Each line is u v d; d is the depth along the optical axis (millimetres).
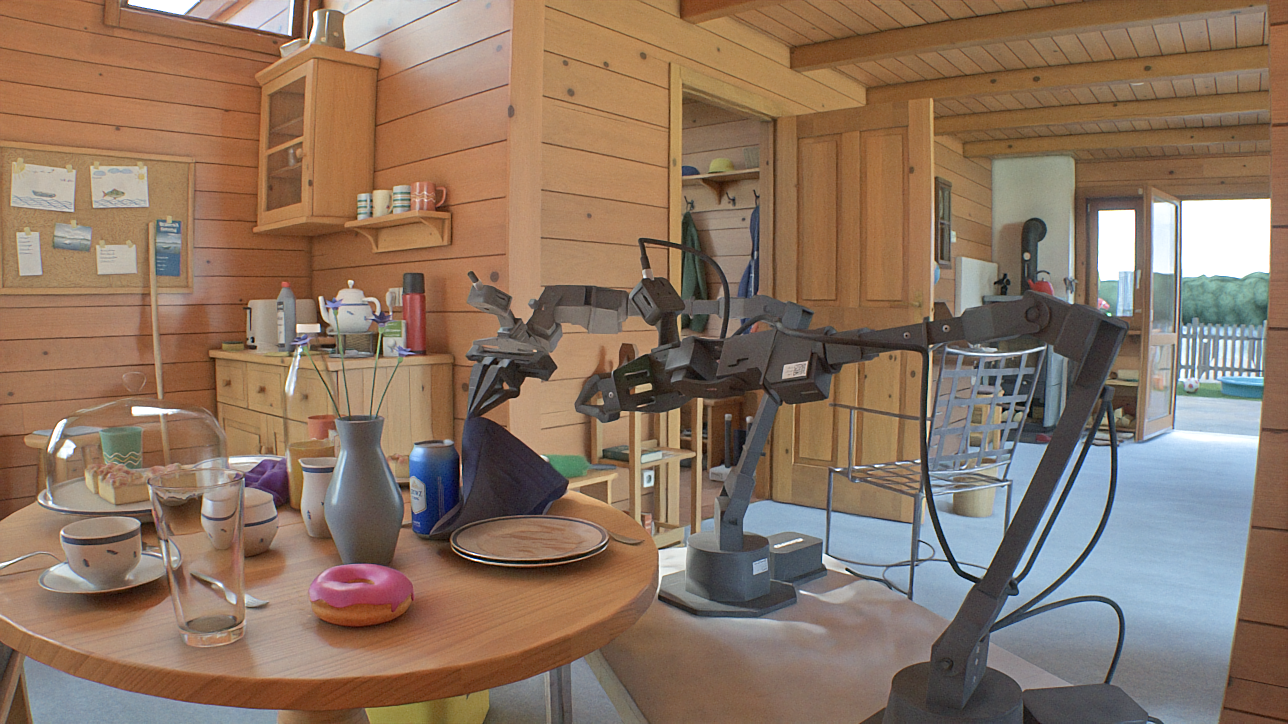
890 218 3678
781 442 4132
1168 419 6220
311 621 710
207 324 2854
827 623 1072
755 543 1183
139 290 2617
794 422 4091
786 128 3986
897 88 4716
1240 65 3484
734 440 4876
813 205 3931
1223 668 1982
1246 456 5140
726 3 3236
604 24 3035
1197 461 5023
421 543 982
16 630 628
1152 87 4313
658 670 930
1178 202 6114
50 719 1640
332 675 601
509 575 873
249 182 2942
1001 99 4910
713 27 3586
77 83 2383
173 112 2668
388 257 2799
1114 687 722
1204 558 2966
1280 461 1175
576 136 2966
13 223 2260
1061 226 6610
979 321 632
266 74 2819
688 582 1176
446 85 2535
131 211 2575
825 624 1069
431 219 2501
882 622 1069
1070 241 6605
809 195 3941
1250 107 4183
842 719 802
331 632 688
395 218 2516
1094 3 3119
